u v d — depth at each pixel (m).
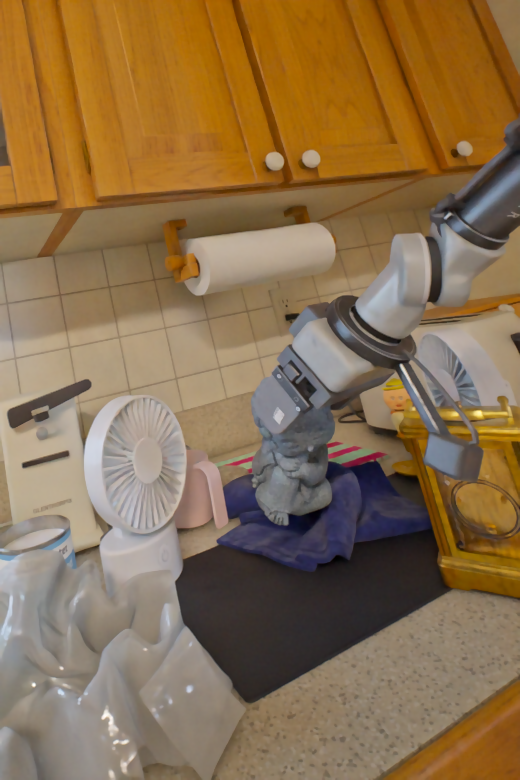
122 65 0.693
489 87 0.979
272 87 0.775
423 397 0.318
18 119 0.610
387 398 0.646
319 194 0.847
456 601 0.372
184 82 0.719
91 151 0.632
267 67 0.784
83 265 0.927
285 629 0.376
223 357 0.968
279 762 0.270
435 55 0.950
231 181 0.693
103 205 0.641
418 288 0.304
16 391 0.822
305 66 0.816
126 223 0.770
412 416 0.408
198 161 0.684
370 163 0.799
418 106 0.906
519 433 0.359
